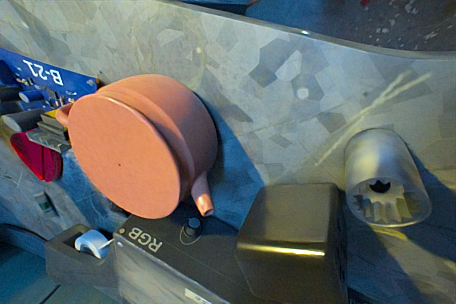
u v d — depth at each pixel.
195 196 0.148
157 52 0.164
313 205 0.135
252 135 0.165
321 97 0.134
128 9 0.157
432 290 0.167
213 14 0.137
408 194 0.105
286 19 0.847
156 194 0.149
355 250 0.176
